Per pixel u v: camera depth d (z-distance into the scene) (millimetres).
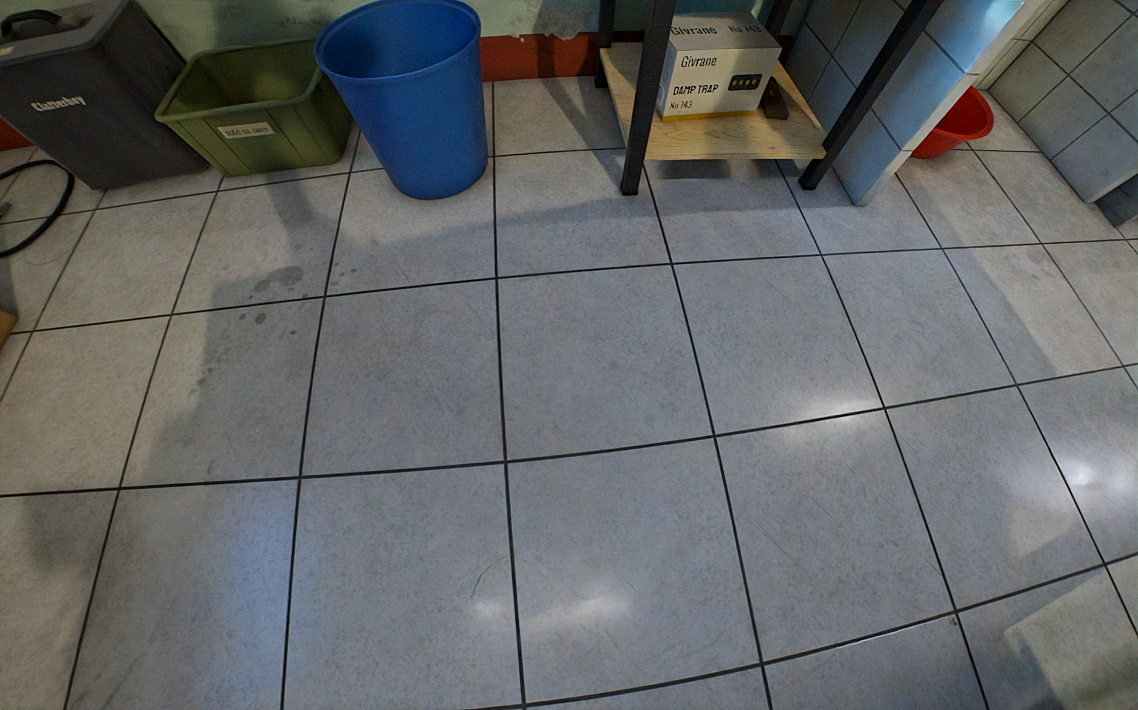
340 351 632
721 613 491
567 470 567
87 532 496
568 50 893
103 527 501
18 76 547
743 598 499
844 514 545
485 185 787
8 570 468
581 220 754
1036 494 555
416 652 463
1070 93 844
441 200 769
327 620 472
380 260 707
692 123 738
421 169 687
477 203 767
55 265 692
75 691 416
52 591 461
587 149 839
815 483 563
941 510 546
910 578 507
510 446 579
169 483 533
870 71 586
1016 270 748
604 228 747
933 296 711
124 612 458
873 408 614
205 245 717
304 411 588
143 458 545
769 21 824
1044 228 806
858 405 616
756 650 472
